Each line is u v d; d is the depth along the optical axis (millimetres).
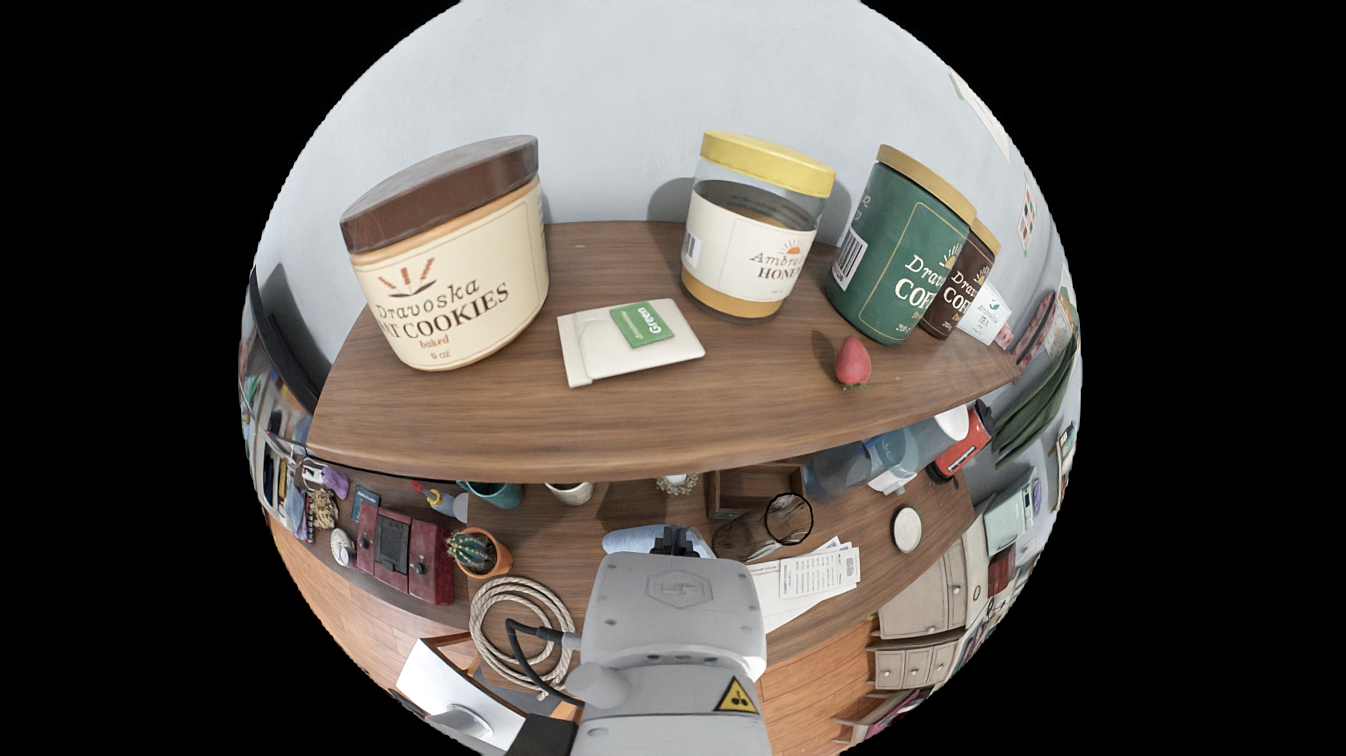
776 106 168
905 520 474
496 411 122
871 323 177
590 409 129
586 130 178
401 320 96
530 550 410
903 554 424
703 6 84
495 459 108
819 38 95
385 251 72
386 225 64
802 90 151
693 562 176
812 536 468
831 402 146
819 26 80
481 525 418
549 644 302
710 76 148
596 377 133
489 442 112
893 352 183
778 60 128
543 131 170
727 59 133
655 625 110
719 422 132
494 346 135
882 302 162
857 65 109
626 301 175
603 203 235
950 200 89
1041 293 322
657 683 65
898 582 381
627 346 144
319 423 90
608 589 138
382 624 533
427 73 77
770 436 130
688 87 156
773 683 727
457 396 123
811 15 69
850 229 173
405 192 60
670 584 149
